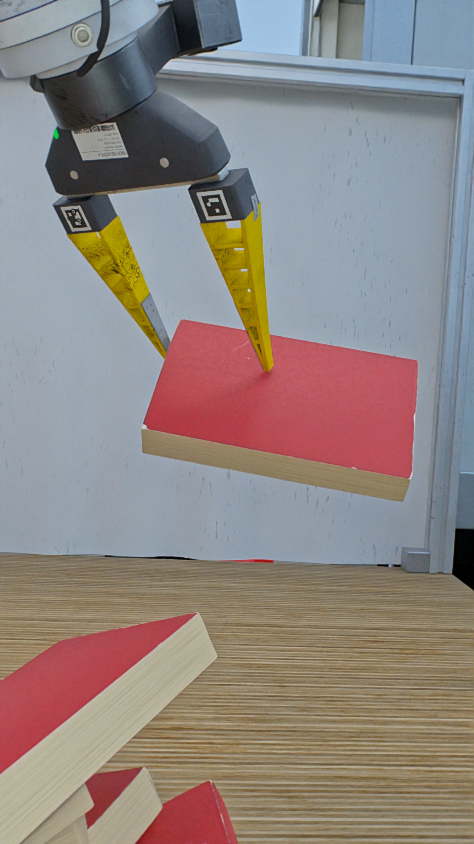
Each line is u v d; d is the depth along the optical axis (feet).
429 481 4.565
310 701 2.677
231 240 1.602
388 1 5.627
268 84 4.299
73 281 4.363
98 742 1.131
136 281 1.847
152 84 1.497
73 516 4.479
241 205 1.520
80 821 1.295
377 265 4.512
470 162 4.356
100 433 4.474
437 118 4.480
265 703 2.642
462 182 4.332
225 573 4.261
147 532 4.524
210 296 4.439
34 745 1.048
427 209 4.520
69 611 3.487
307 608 3.716
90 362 4.430
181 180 1.527
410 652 3.200
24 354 4.380
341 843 1.881
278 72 4.211
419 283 4.551
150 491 4.509
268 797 2.066
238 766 2.217
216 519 4.515
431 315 4.569
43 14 1.299
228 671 2.900
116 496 4.494
